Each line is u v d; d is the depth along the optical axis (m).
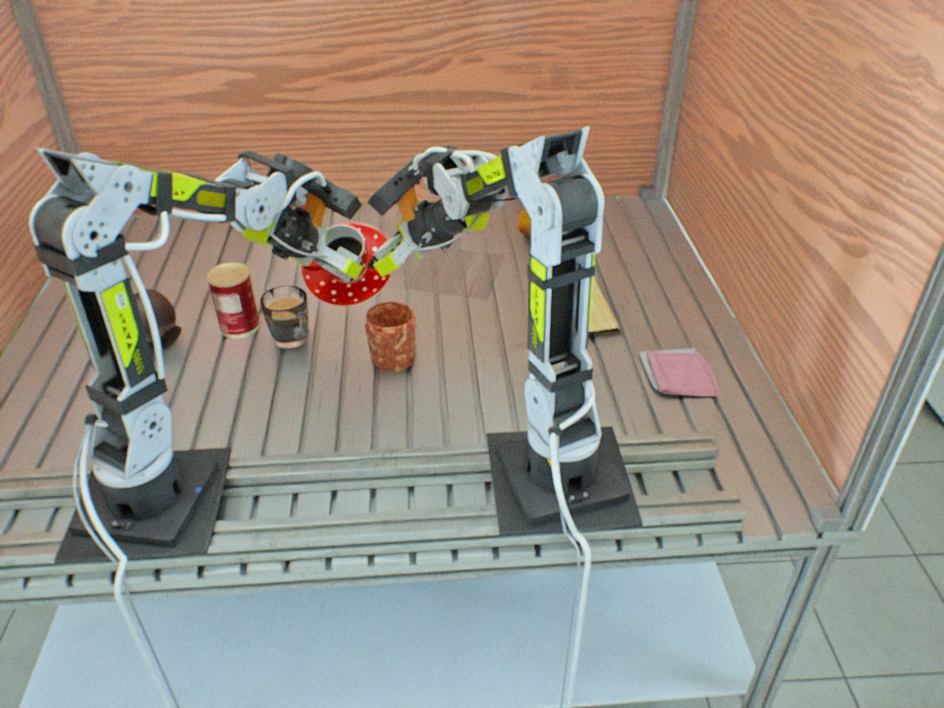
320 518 1.044
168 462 1.012
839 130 1.078
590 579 1.584
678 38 1.624
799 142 1.192
